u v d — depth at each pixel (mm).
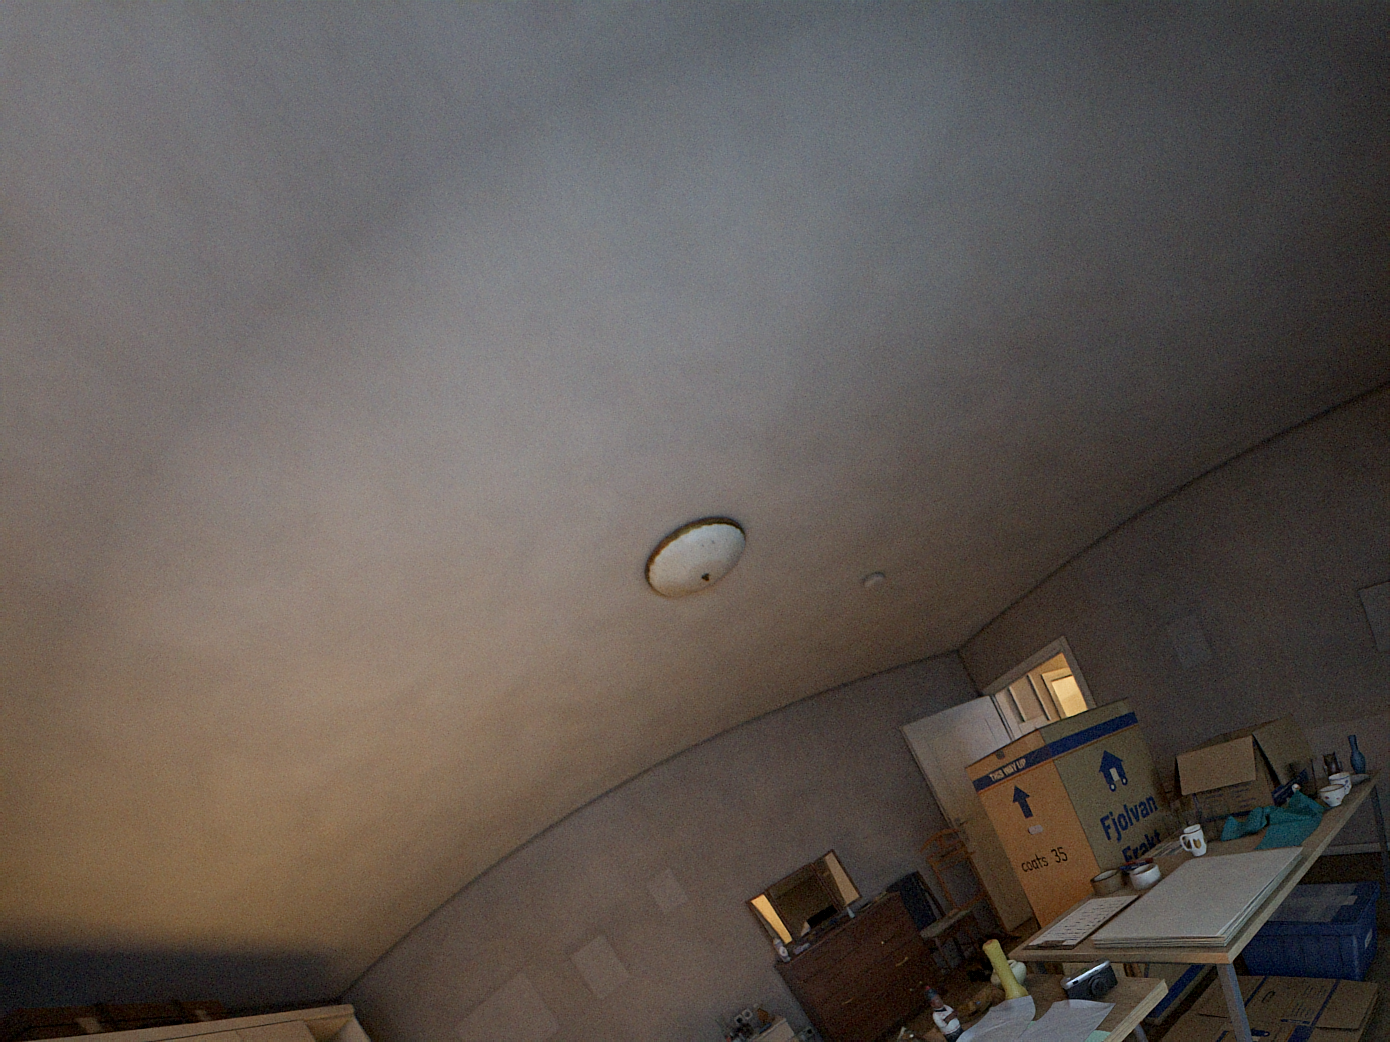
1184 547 2322
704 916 3217
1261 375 1008
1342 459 1413
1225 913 1074
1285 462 1598
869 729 3730
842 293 447
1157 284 569
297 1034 879
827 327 526
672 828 2985
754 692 2726
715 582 1324
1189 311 675
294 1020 883
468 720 1093
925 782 4099
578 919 2688
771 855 3444
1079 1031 1066
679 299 320
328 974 1411
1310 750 1781
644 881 2928
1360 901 1784
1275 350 853
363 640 500
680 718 2421
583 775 2214
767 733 3261
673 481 799
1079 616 3126
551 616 987
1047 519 2094
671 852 3009
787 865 3527
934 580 2402
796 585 1770
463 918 2188
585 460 557
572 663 1292
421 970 2036
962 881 4443
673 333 381
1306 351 846
